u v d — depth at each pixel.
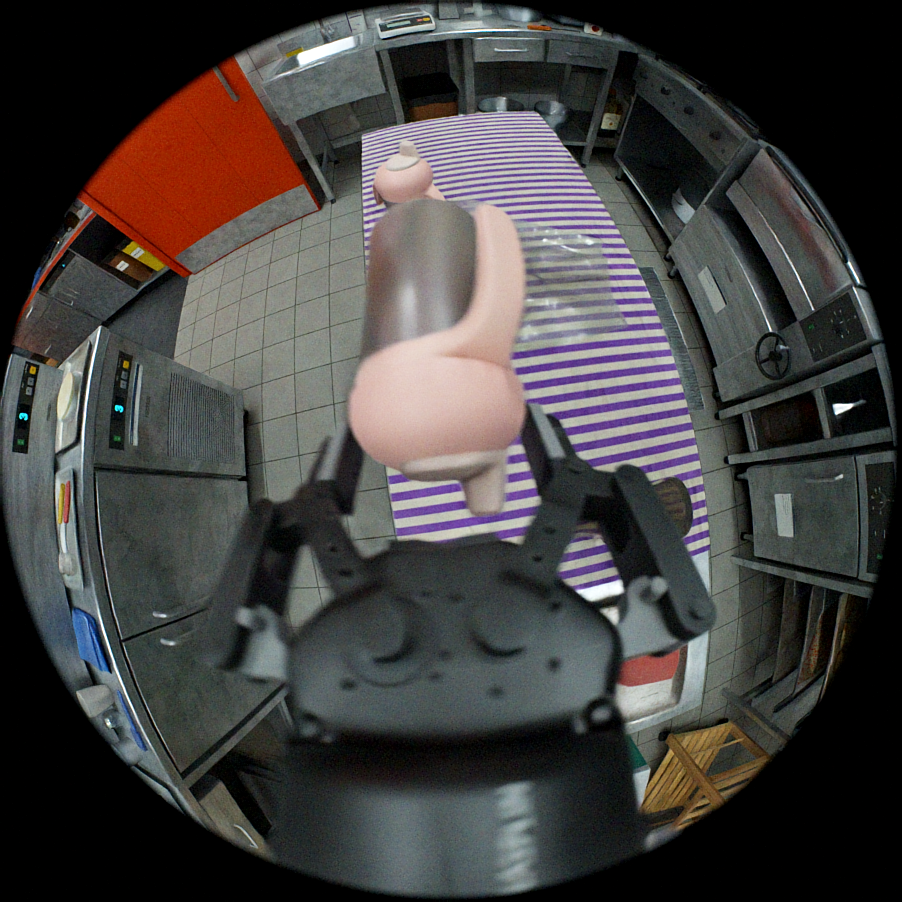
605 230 0.381
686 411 0.341
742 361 0.849
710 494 1.121
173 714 0.483
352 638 0.056
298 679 0.055
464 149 0.427
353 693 0.053
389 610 0.061
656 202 1.123
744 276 0.733
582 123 1.216
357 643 0.055
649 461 0.340
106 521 0.505
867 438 0.379
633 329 0.360
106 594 0.442
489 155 0.420
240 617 0.066
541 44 0.588
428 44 0.806
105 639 0.390
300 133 0.957
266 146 0.941
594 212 0.387
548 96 1.184
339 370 1.342
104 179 0.566
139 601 0.544
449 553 0.080
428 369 0.097
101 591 0.429
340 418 1.314
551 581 0.065
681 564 0.066
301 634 0.065
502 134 0.428
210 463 0.974
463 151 0.427
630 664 0.299
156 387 0.740
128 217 0.866
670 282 1.249
